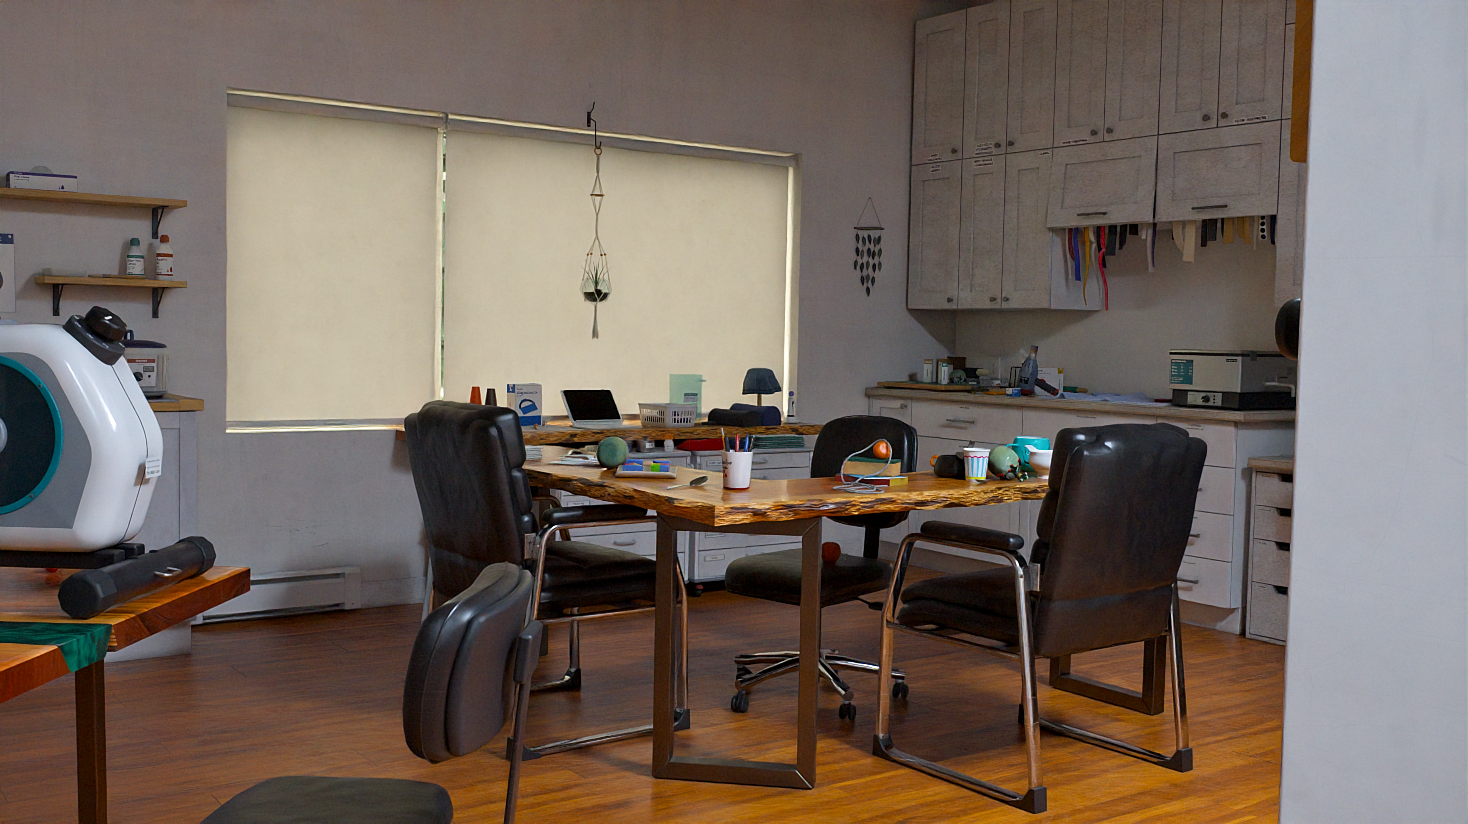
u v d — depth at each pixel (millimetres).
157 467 2182
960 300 7250
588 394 6453
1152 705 4478
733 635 5547
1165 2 6195
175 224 5405
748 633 5590
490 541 3921
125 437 2110
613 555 4213
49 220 5149
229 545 5593
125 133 5282
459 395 6220
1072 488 3500
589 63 6405
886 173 7476
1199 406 6061
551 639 5406
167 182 5379
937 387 7048
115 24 5241
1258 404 5801
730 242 7019
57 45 5132
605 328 6631
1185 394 5930
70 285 5203
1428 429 542
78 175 5197
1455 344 533
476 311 6244
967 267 7206
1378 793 560
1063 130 6677
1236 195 5928
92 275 5105
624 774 3777
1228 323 6415
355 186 5893
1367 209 560
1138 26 6324
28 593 2176
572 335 6531
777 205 7175
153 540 4886
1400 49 548
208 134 5456
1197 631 5815
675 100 6684
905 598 4003
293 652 5101
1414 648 547
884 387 7402
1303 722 587
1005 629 3677
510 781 2073
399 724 4206
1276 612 5582
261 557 5669
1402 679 551
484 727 1977
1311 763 584
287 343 5765
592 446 6044
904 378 7634
